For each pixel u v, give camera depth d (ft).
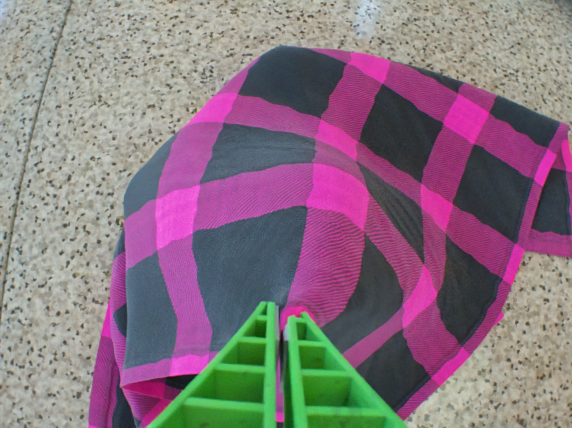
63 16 0.903
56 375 0.667
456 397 0.694
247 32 0.904
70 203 0.763
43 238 0.740
